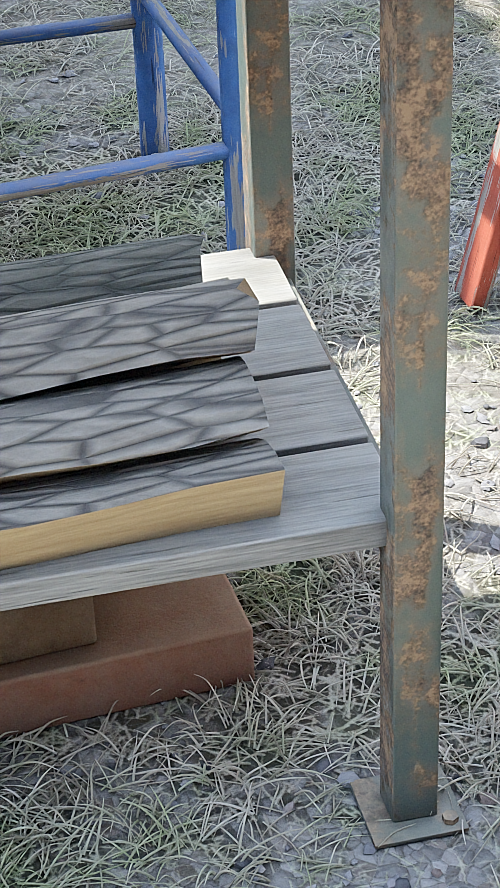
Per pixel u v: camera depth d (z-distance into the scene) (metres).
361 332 2.050
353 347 2.027
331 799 1.494
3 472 1.270
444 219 1.204
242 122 1.602
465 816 1.475
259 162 1.595
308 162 2.342
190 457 1.312
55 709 1.558
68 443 1.282
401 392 1.263
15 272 1.460
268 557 1.330
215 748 1.545
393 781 1.441
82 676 1.549
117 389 1.317
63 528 1.282
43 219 2.278
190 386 1.319
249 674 1.598
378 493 1.361
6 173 2.382
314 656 1.621
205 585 1.621
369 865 1.438
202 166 2.379
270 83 1.561
